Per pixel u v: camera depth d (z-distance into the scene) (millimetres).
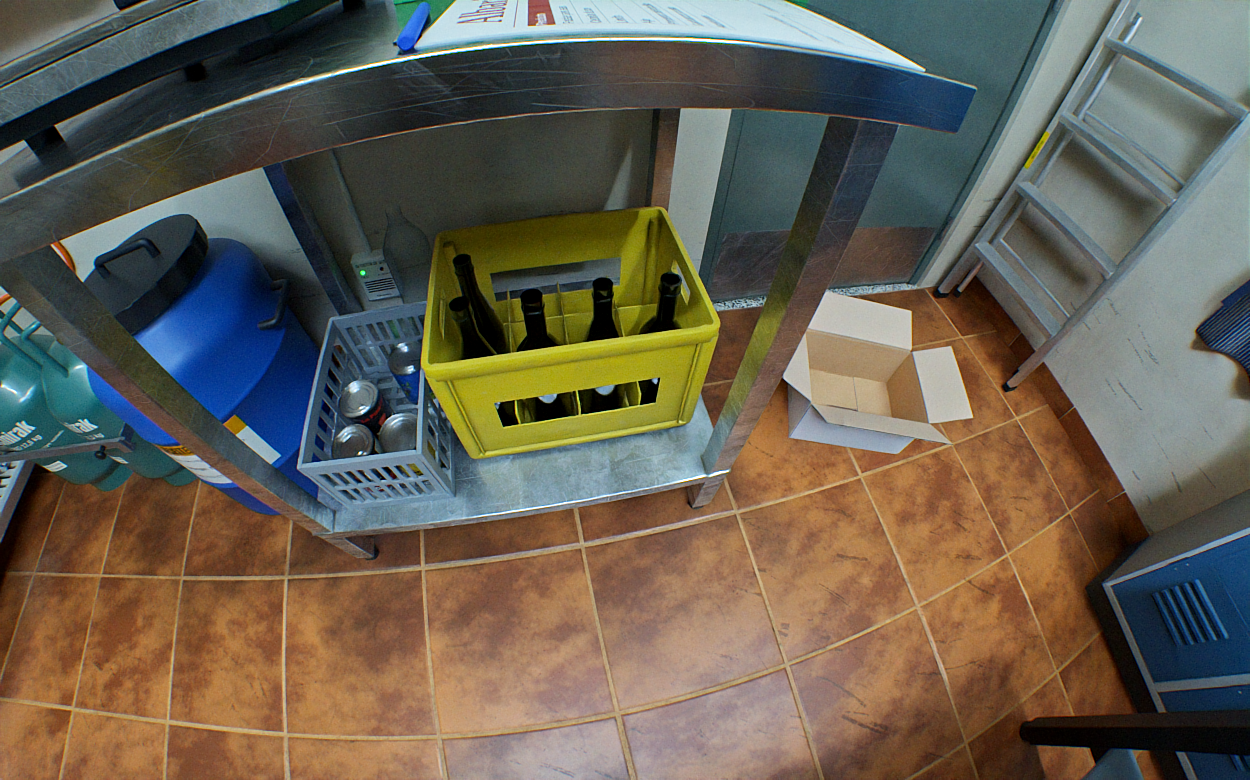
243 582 710
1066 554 816
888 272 1348
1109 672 608
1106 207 826
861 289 1382
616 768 595
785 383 1128
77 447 506
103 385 413
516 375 586
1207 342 578
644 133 800
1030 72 780
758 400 566
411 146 705
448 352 660
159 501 775
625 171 860
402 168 733
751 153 909
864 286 1393
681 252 691
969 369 1196
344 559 783
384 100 174
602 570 825
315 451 584
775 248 1158
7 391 461
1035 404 1122
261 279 616
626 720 651
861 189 320
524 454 757
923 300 1378
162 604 630
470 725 622
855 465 989
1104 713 551
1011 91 835
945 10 661
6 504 555
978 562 827
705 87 207
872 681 685
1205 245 572
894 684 677
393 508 675
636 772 592
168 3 137
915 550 854
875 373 1117
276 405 655
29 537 611
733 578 824
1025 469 979
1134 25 565
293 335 708
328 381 664
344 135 180
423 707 630
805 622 767
